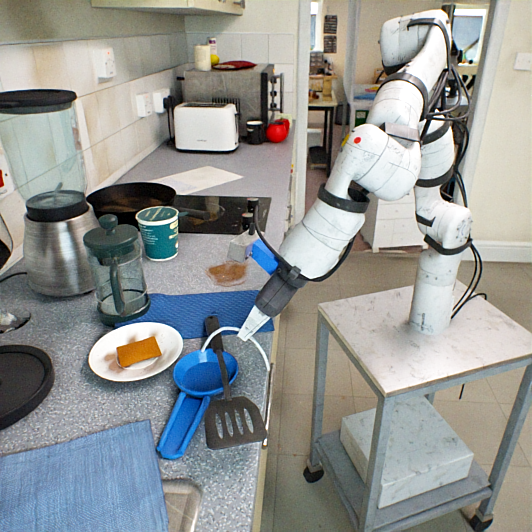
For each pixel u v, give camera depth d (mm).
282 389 1943
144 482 544
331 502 1485
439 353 1049
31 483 541
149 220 1011
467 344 1079
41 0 1135
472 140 2666
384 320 1164
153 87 1981
